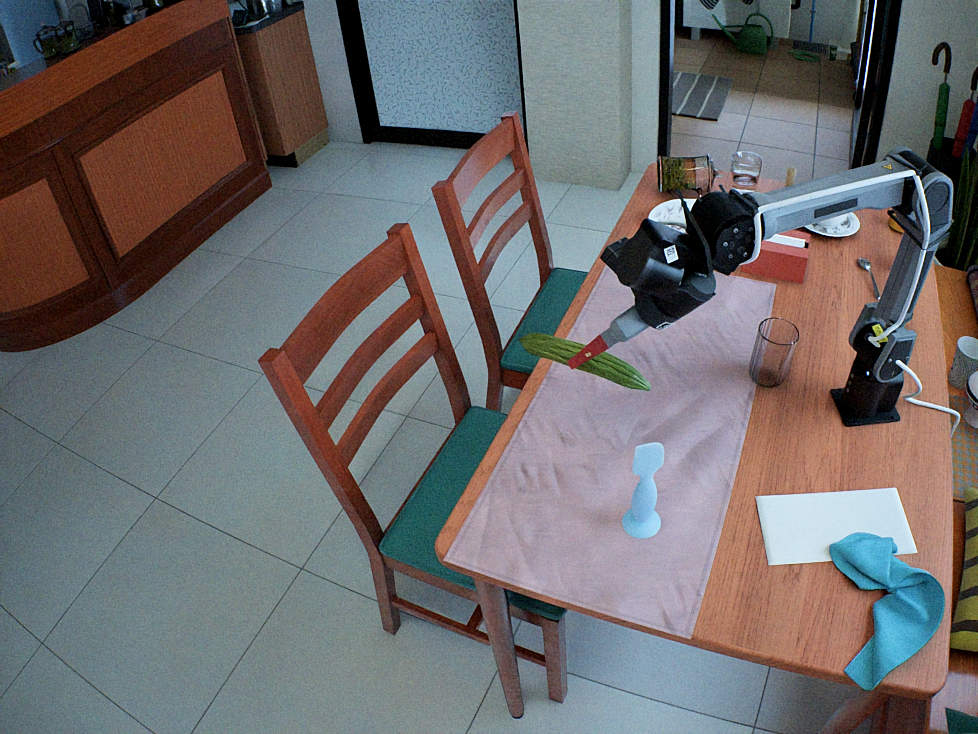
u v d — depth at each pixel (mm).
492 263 1602
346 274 1165
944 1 2092
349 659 1552
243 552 1807
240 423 2191
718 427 1021
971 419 1339
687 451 993
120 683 1500
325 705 1463
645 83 2900
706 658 1471
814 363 1103
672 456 989
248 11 3259
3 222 2269
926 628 723
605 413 1066
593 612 830
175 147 2842
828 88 3964
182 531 1872
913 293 809
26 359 2596
